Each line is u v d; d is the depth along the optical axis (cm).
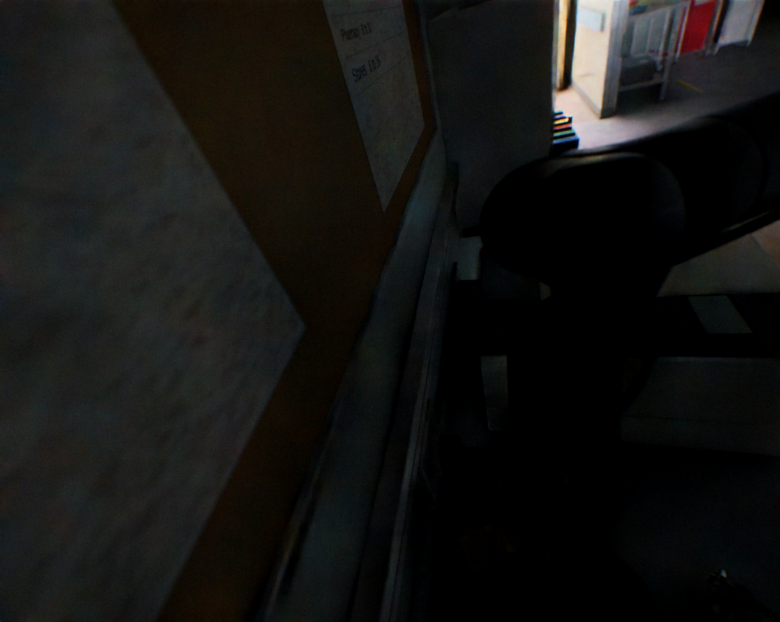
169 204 11.7
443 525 48.8
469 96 77.1
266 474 15.6
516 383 22.2
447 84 76.5
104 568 9.3
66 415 8.7
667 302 38.8
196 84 13.2
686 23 444.7
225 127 14.4
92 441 9.2
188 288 12.2
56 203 8.7
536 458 22.5
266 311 16.2
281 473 16.6
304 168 20.2
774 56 396.2
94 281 9.5
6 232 7.8
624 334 18.1
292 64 19.6
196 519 12.0
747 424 41.0
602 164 14.9
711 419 41.6
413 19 51.6
